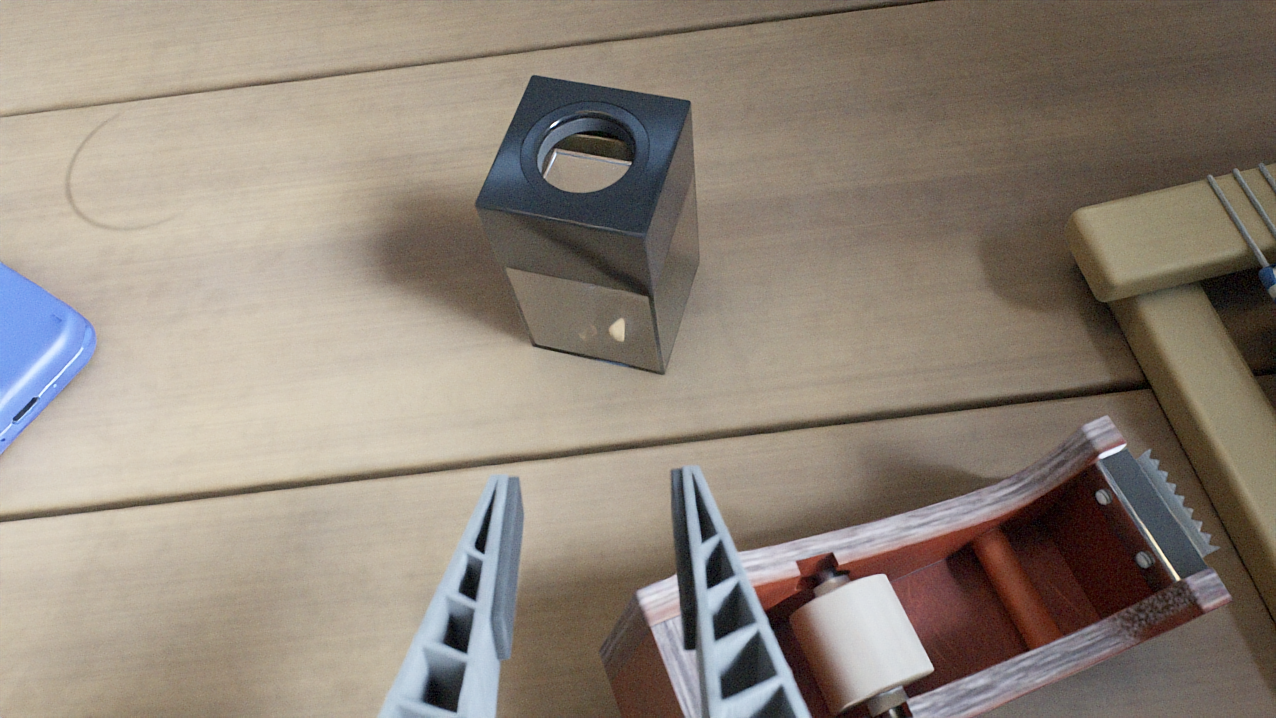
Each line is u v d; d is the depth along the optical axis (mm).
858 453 275
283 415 294
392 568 269
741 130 334
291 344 306
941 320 293
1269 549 239
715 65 349
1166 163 314
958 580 249
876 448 275
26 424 296
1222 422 255
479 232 321
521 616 260
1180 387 262
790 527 266
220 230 330
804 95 339
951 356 287
